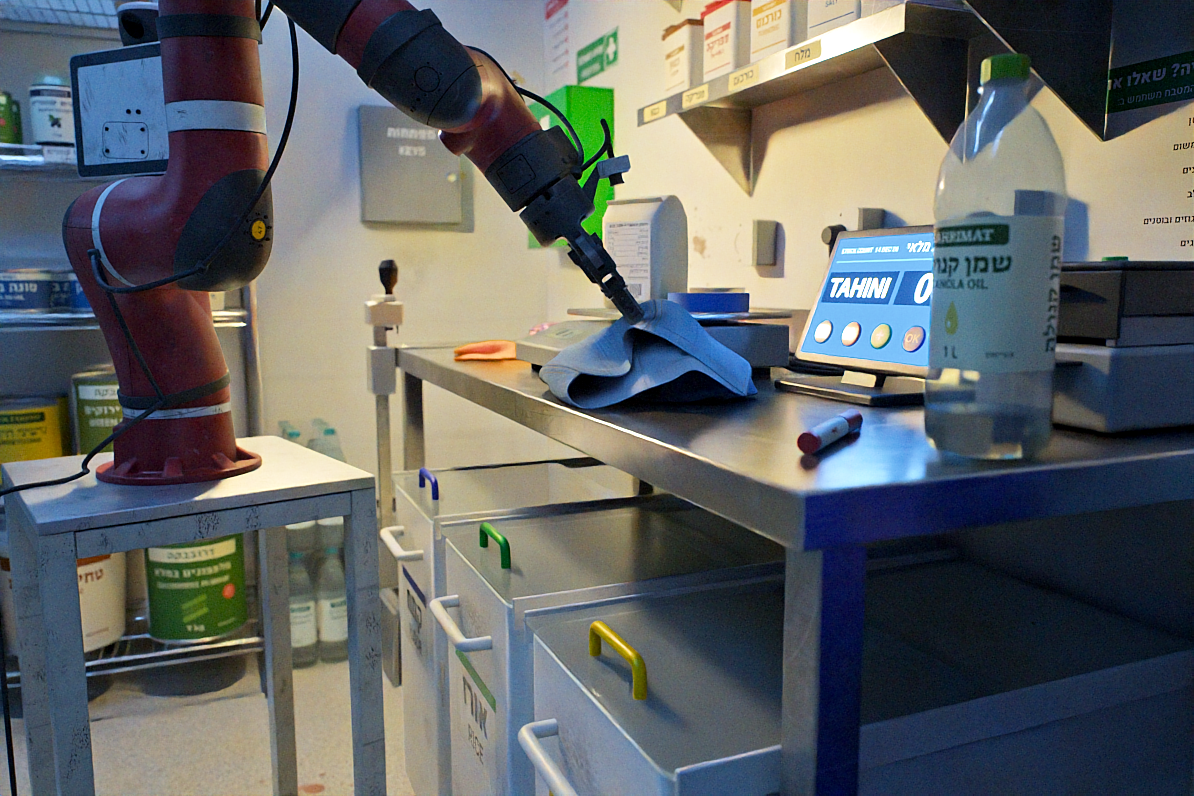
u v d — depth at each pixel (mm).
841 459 668
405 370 1725
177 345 1196
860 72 1453
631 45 2237
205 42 995
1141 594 1066
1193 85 977
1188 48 980
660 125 2119
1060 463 653
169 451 1197
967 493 619
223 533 1115
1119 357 740
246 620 2355
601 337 1029
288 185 2570
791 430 798
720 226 1895
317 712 2207
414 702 1604
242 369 2581
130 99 1187
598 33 2417
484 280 2821
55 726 1023
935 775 764
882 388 1004
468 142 966
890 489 592
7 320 2348
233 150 1021
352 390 2706
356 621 1233
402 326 2741
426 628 1467
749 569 1128
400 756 2002
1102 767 845
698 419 863
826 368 1317
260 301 2578
